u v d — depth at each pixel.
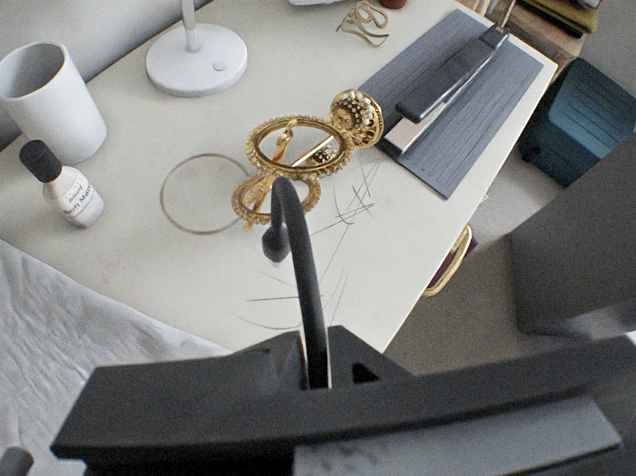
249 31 0.451
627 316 0.860
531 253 1.121
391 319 0.329
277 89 0.416
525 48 0.516
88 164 0.351
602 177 0.844
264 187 0.279
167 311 0.307
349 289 0.335
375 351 0.091
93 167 0.350
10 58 0.274
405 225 0.367
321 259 0.343
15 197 0.327
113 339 0.285
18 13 0.284
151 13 0.420
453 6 0.533
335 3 0.495
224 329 0.308
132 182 0.349
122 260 0.318
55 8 0.313
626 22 1.240
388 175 0.388
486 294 1.178
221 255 0.332
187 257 0.327
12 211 0.321
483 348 1.107
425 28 0.498
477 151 0.414
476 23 0.516
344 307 0.328
